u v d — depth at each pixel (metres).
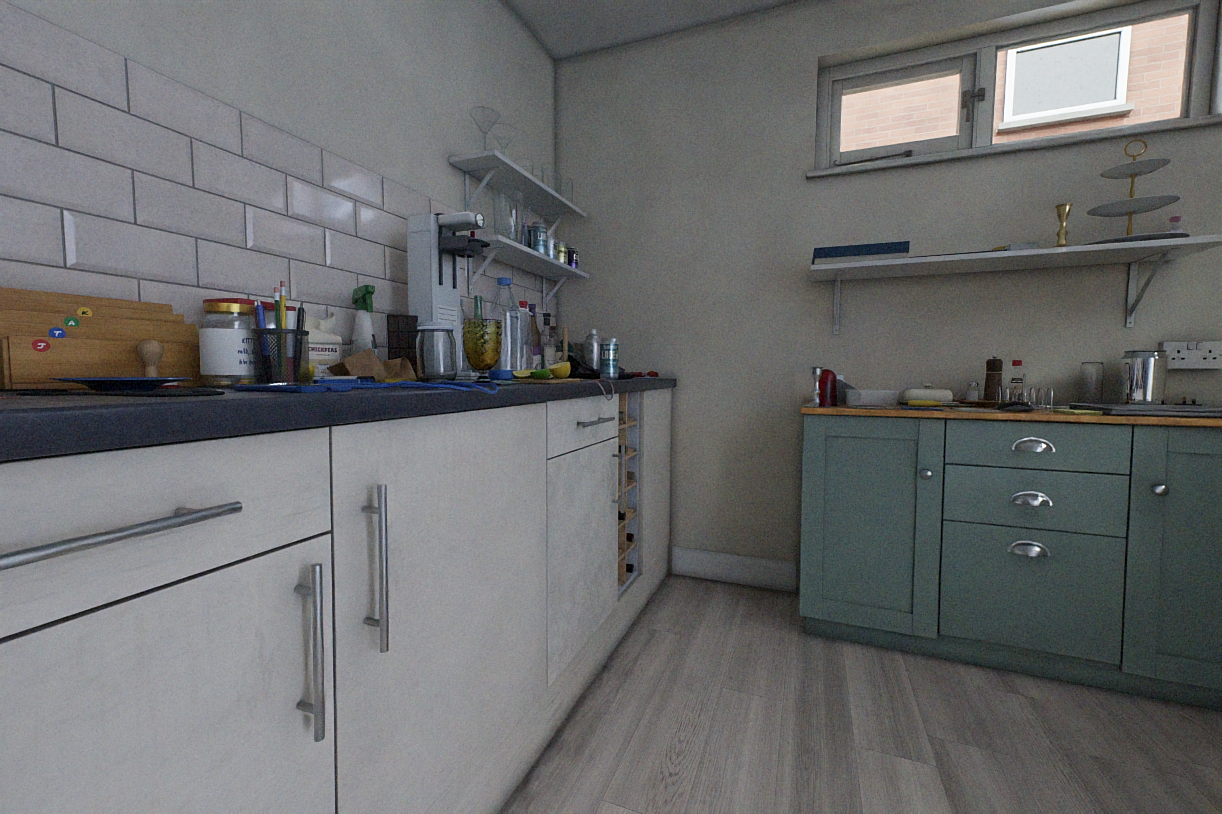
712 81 2.230
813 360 2.135
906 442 1.682
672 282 2.336
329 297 1.358
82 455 0.458
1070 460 1.525
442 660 0.911
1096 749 1.316
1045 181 1.834
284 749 0.641
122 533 0.453
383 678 0.785
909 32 1.960
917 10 1.948
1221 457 1.416
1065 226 1.646
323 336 1.202
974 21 1.887
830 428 1.755
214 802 0.568
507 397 1.046
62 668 0.451
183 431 0.511
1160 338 1.745
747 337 2.227
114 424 0.462
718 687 1.543
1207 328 1.703
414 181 1.645
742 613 2.013
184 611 0.534
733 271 2.235
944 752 1.294
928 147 2.045
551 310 2.503
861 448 1.731
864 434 1.718
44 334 0.769
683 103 2.279
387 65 1.535
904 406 1.740
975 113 1.972
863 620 1.748
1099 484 1.504
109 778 0.484
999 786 1.193
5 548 0.418
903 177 1.988
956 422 1.622
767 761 1.255
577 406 1.408
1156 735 1.372
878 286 2.036
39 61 0.857
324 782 0.695
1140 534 1.477
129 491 0.489
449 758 0.937
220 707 0.570
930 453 1.652
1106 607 1.513
